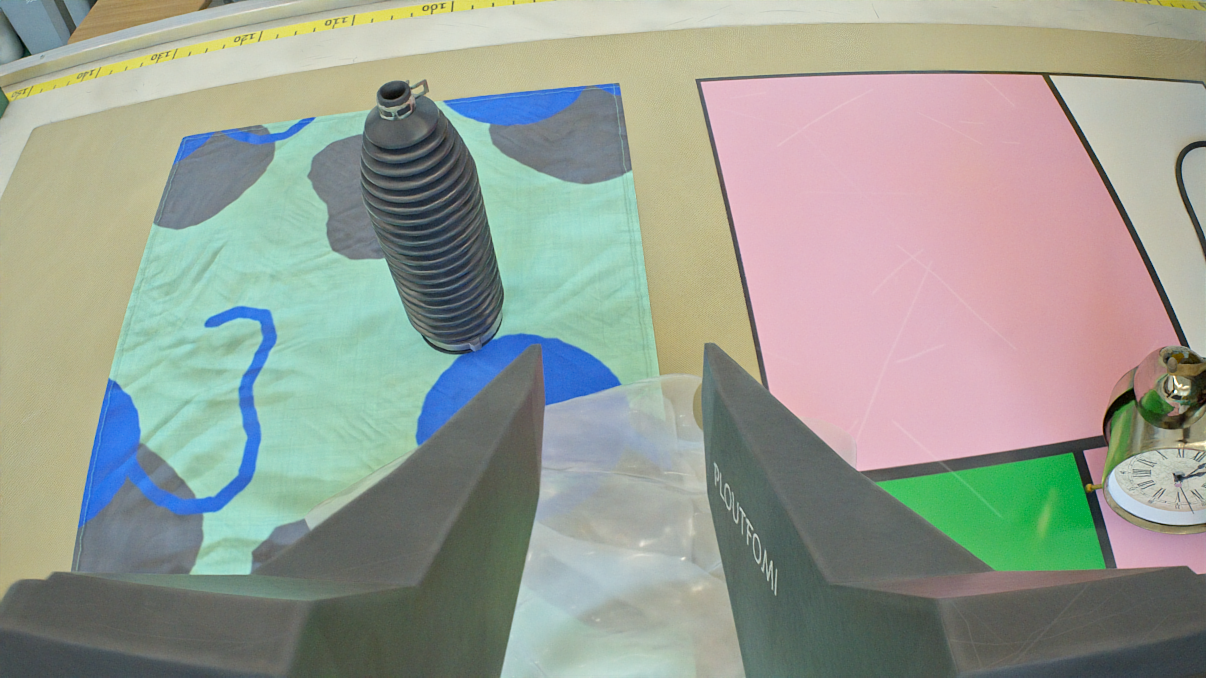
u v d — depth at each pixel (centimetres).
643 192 63.7
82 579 5.3
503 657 10.5
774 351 55.2
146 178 69.2
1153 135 65.1
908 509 8.1
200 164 69.3
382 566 7.6
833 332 55.7
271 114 72.2
